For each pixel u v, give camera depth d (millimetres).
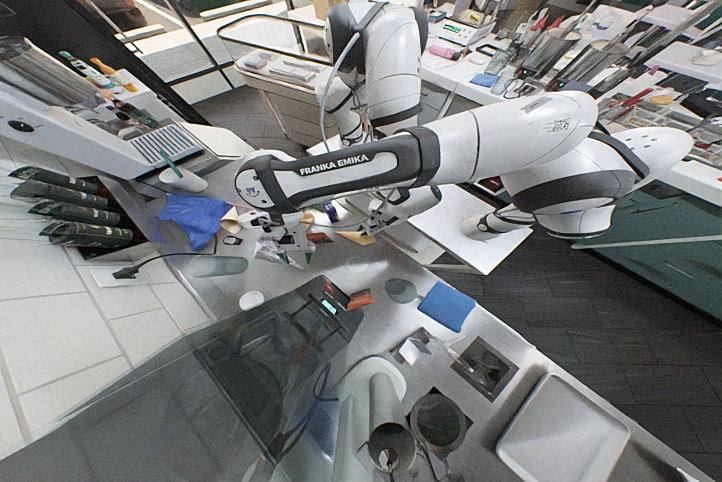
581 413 469
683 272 1123
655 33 2355
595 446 444
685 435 1075
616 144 186
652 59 1424
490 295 1393
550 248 1544
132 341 328
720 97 2344
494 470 428
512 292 1400
